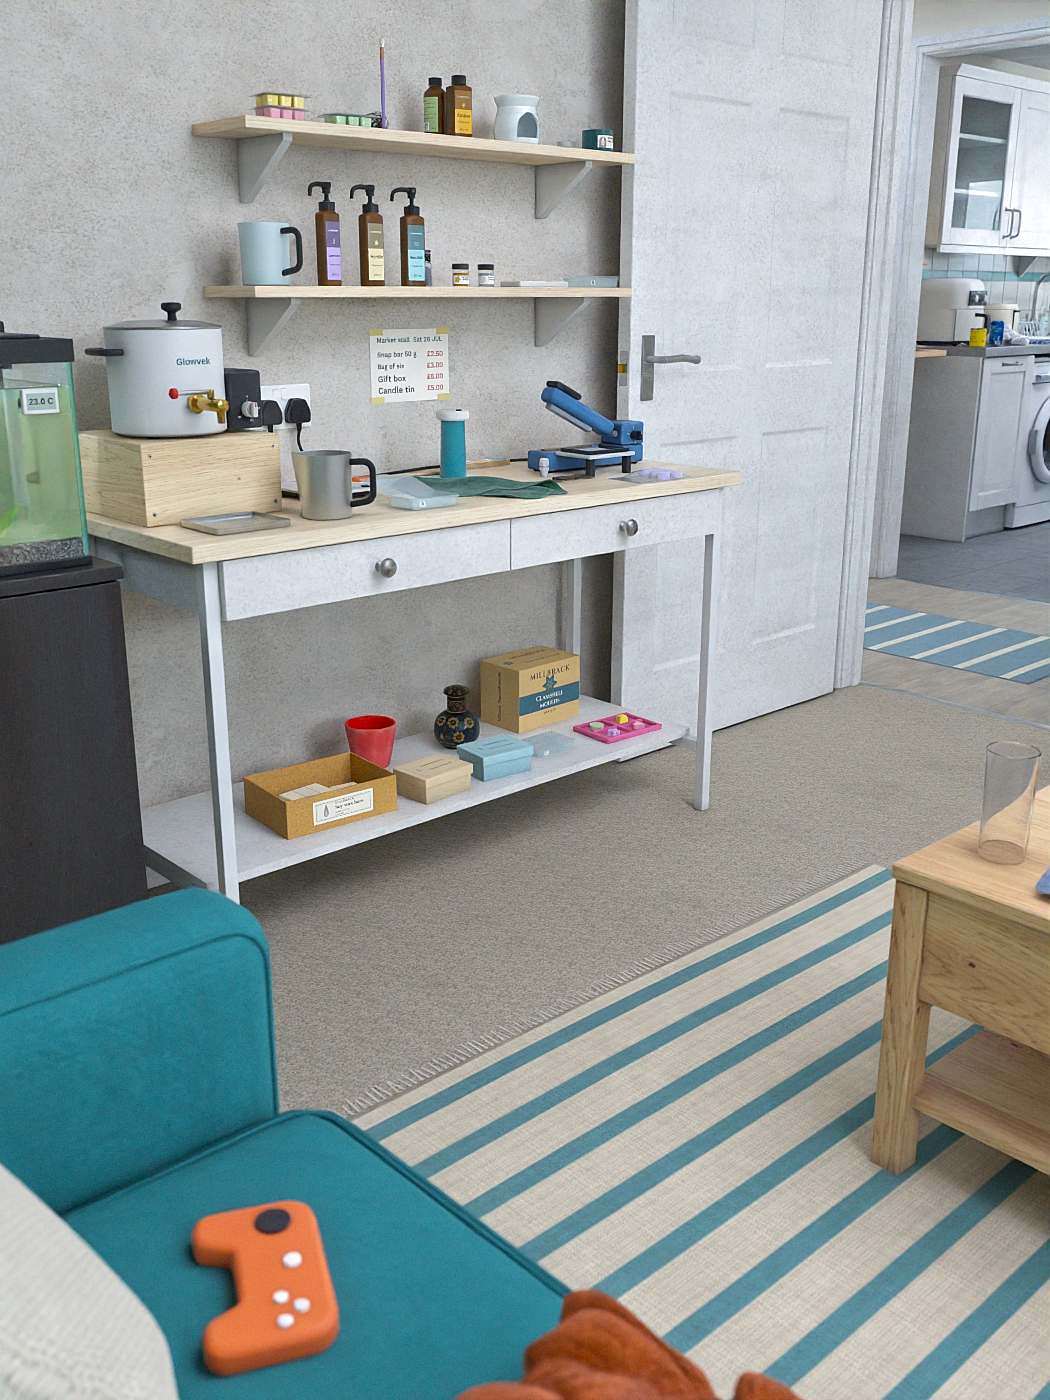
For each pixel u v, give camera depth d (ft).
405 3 8.632
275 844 7.914
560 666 10.065
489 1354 3.016
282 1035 6.992
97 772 6.938
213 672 6.880
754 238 10.714
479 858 9.186
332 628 9.324
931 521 21.172
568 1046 6.878
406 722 9.977
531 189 9.676
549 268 9.958
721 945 7.944
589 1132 6.172
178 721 8.649
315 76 8.310
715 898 8.581
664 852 9.288
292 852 7.800
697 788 10.014
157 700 8.512
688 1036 6.971
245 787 8.313
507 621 10.458
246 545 6.754
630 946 7.949
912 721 12.142
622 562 10.527
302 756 9.389
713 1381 4.759
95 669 6.804
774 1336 4.965
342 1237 3.401
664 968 7.673
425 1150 6.040
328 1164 3.723
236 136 7.872
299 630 9.138
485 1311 3.157
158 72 7.634
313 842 7.943
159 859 7.793
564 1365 2.821
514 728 9.923
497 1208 5.658
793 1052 6.824
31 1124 3.529
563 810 10.042
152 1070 3.759
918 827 9.727
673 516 9.006
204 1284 3.221
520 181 9.592
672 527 9.023
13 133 7.171
